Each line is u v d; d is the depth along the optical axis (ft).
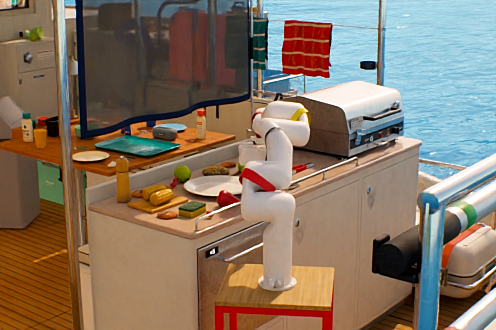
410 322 13.913
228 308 8.765
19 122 18.172
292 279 9.214
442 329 13.643
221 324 8.820
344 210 12.111
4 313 14.240
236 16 12.237
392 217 13.350
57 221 18.864
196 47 11.919
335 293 12.306
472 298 14.797
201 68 12.092
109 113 10.645
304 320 11.743
